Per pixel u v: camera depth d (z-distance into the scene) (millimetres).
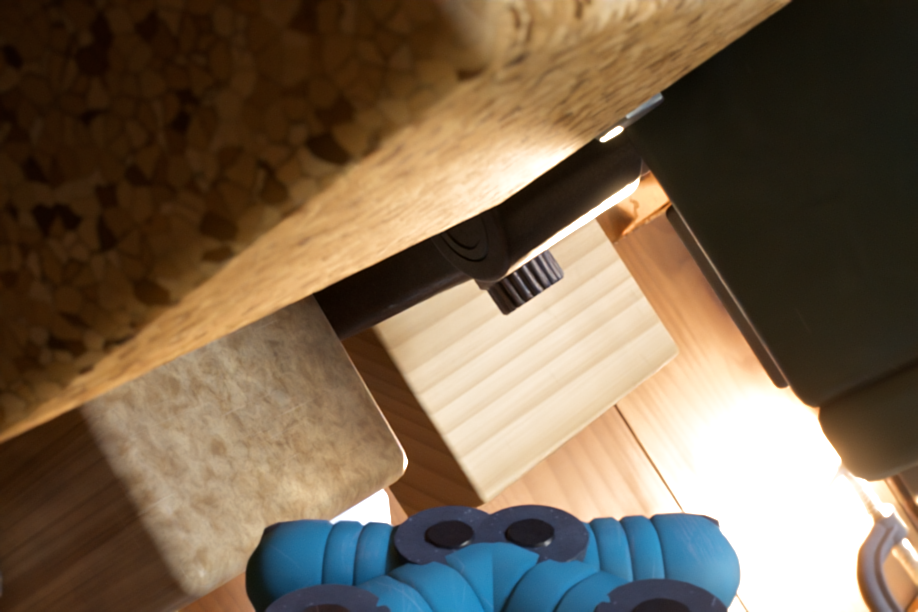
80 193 109
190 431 285
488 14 93
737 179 284
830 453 1168
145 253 108
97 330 112
